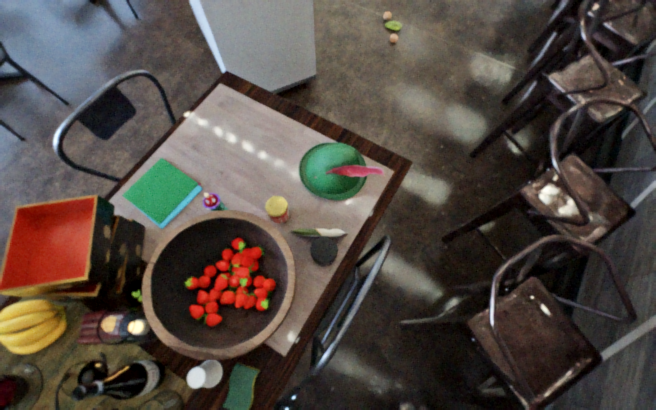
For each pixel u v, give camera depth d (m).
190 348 0.755
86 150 2.224
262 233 0.909
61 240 0.853
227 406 0.825
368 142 1.171
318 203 1.074
